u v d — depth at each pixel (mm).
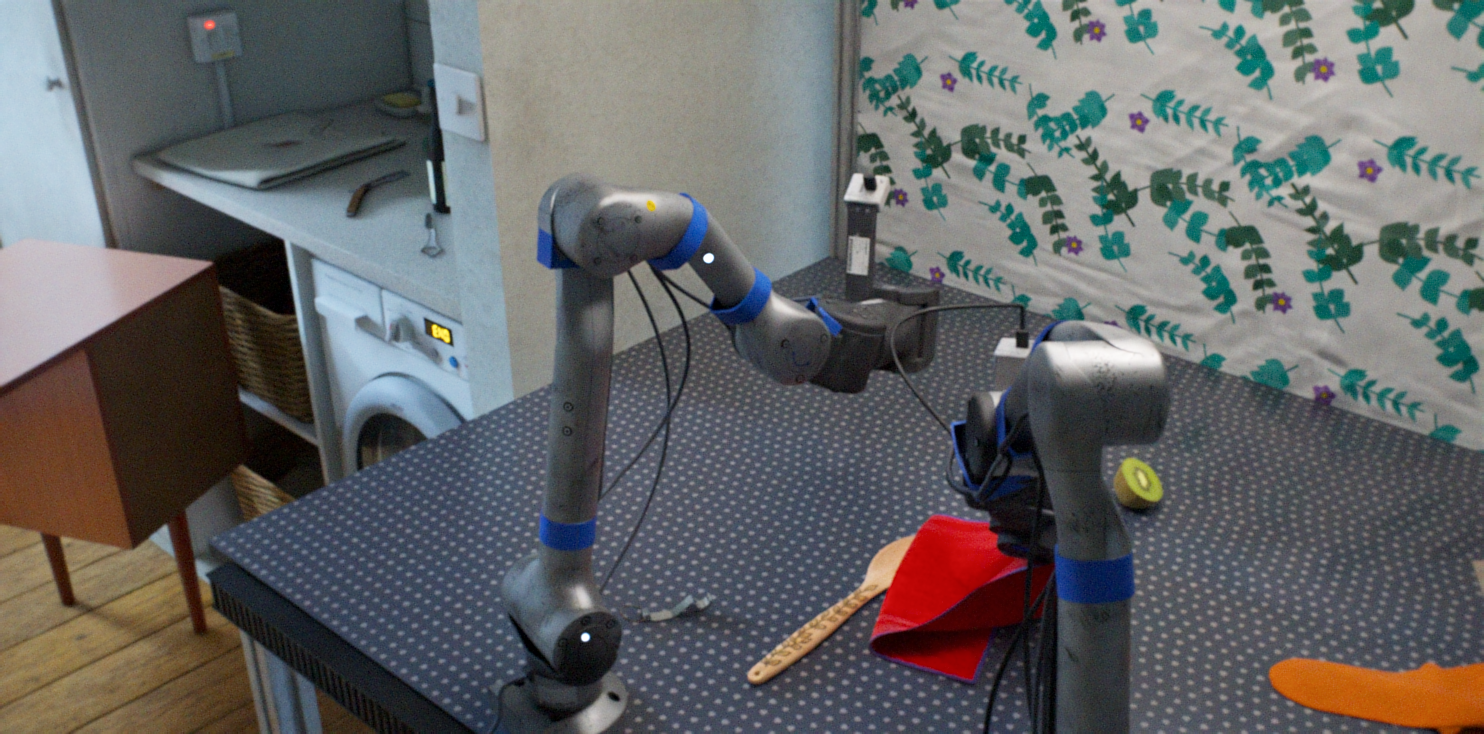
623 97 1912
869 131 2105
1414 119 1580
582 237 1028
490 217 1814
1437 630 1349
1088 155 1872
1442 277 1619
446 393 2283
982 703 1252
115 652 2758
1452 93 1544
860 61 2072
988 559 1400
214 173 2553
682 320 1193
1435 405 1675
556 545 1148
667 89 1972
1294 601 1391
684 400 1771
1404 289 1653
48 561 3031
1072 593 858
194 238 2828
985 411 1054
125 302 2456
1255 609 1379
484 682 1277
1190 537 1493
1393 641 1334
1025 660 961
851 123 2109
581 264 1041
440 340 2231
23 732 2543
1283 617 1367
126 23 2598
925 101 2018
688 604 1361
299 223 2360
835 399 1774
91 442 2421
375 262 2206
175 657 2737
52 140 2739
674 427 1707
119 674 2690
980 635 1338
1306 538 1492
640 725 1225
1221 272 1801
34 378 2395
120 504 2467
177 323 2545
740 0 2032
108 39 2581
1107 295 1926
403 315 2275
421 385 2345
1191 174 1783
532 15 1751
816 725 1226
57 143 2728
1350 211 1664
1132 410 830
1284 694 1262
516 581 1203
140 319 2451
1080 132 1868
